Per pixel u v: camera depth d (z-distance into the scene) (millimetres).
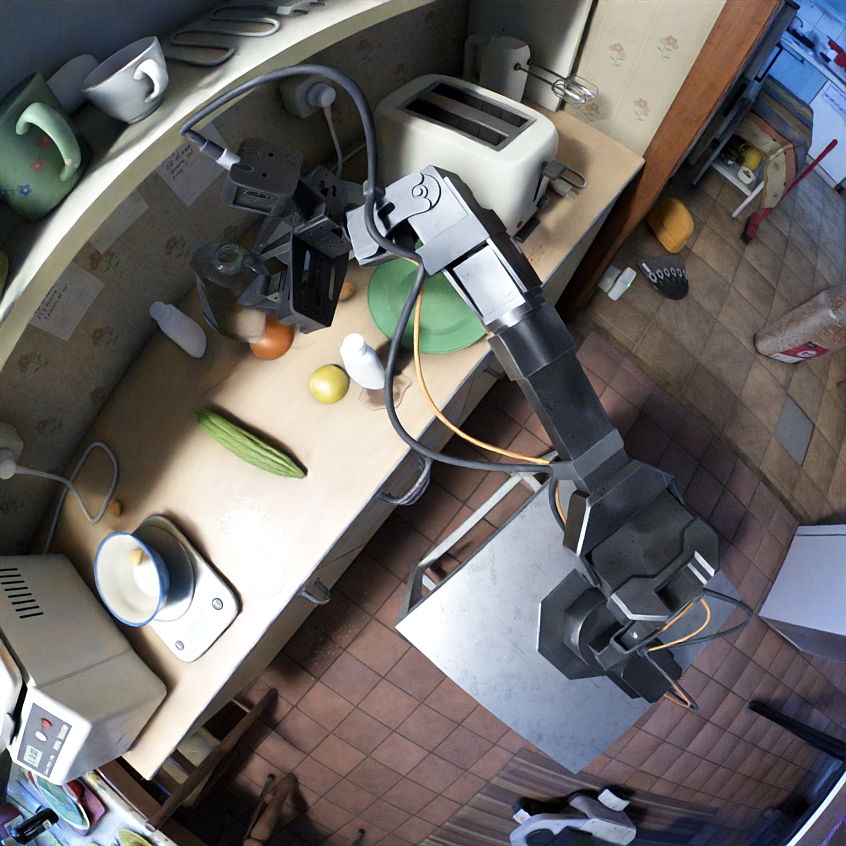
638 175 766
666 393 1503
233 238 617
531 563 645
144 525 510
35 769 217
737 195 1766
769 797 1098
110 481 538
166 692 459
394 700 1258
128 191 198
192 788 566
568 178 670
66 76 156
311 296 299
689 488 1434
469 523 1259
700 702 1259
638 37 464
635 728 1241
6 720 201
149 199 411
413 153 499
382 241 247
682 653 615
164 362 579
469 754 1218
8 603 298
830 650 1003
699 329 1566
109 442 550
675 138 614
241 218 599
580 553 287
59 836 373
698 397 1506
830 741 699
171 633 481
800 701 1232
